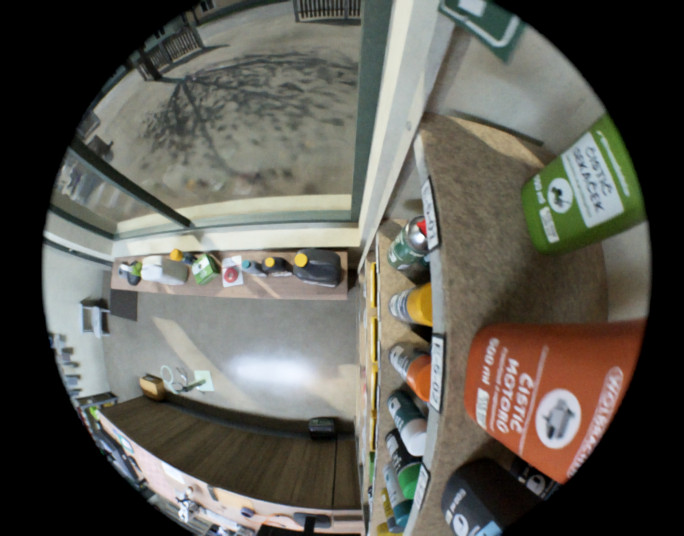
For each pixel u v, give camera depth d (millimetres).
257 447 1202
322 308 1745
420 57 183
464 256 160
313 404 1598
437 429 144
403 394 410
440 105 179
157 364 1598
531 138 277
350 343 1697
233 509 598
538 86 153
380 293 478
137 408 1094
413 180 508
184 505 417
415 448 248
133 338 1631
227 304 1736
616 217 59
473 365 132
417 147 201
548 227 135
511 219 167
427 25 127
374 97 380
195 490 605
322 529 597
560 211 117
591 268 161
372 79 330
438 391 150
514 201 171
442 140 181
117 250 1099
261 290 1098
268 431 1476
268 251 1135
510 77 166
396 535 277
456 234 163
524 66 131
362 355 1056
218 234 1120
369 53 265
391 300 440
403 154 241
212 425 1359
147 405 1240
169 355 1626
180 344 1654
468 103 248
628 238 109
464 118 284
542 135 255
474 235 163
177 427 1127
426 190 185
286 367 1653
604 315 149
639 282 83
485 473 100
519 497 50
